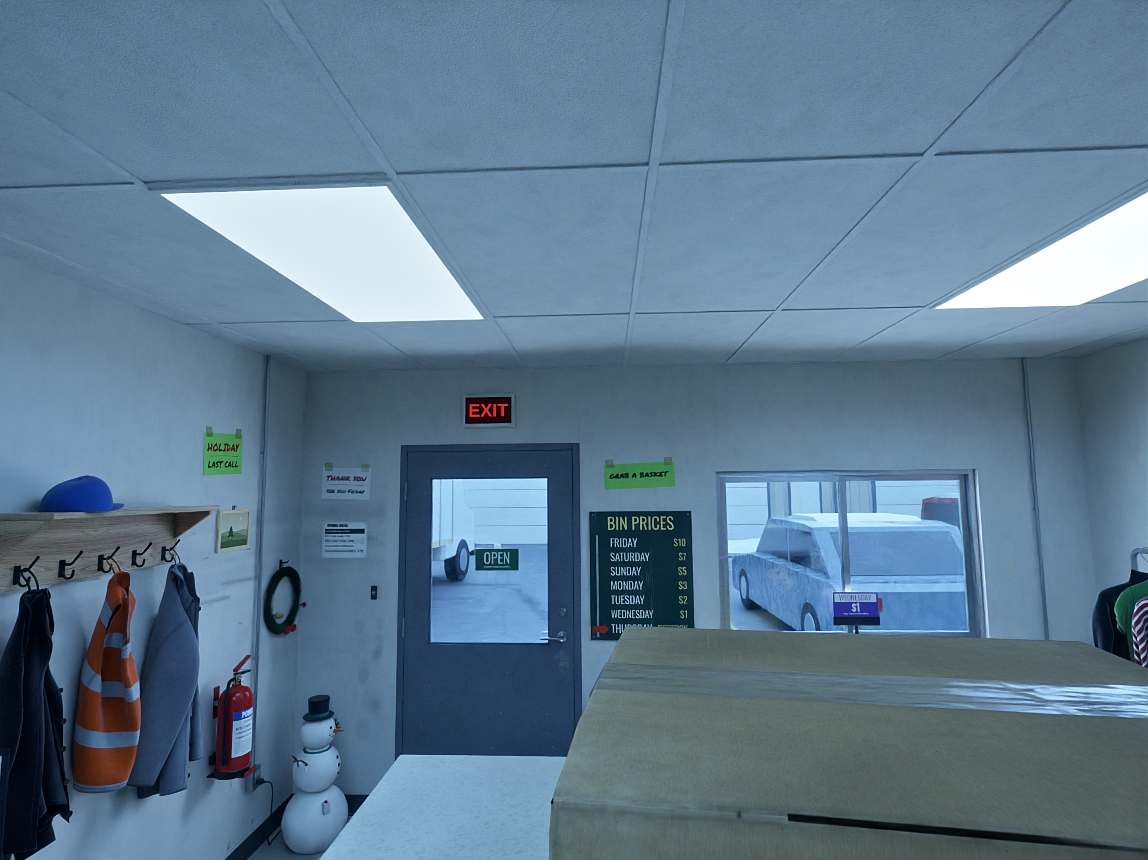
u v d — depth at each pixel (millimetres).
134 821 2409
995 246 1923
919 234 1825
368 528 3735
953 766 226
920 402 3635
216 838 2907
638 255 1958
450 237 1816
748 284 2264
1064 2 949
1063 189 1554
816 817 193
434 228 1753
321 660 3672
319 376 3844
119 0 929
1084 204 1638
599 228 1763
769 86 1143
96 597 2245
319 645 3681
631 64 1080
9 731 1784
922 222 1742
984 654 373
